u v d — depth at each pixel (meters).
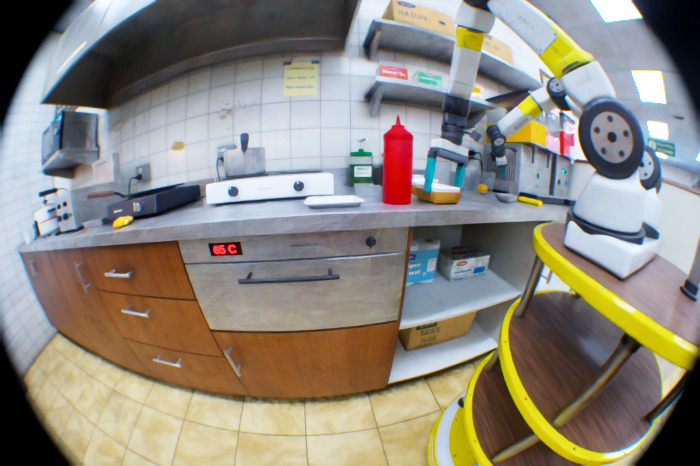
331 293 0.527
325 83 0.853
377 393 0.799
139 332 0.471
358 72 0.855
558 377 0.191
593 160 0.148
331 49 0.779
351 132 0.961
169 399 0.549
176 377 0.571
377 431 0.603
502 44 0.667
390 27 0.623
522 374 0.233
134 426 0.290
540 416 0.143
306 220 0.425
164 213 0.523
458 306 0.729
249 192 0.579
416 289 0.867
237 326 0.519
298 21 0.675
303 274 0.497
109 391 0.360
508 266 0.854
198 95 0.738
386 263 0.524
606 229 0.145
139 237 0.356
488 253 1.004
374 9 0.712
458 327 0.934
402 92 0.808
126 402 0.381
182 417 0.489
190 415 0.519
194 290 0.461
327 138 0.953
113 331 0.446
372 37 0.719
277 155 0.939
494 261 0.957
